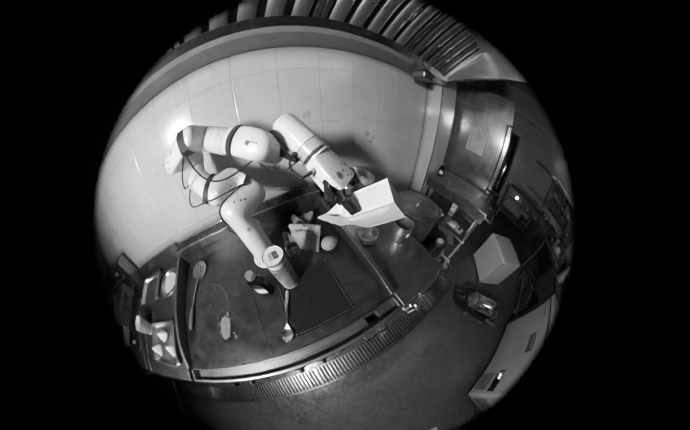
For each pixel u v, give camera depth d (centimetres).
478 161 88.4
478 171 93.2
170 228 44.4
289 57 29.6
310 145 28.1
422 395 41.5
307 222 69.5
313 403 49.7
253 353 28.8
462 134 90.8
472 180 104.5
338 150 75.5
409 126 86.0
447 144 103.0
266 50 22.5
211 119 32.9
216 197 32.7
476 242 149.4
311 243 58.2
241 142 22.3
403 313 105.1
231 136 21.2
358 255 55.0
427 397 37.8
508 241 87.3
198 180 30.0
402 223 60.8
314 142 28.2
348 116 63.5
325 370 79.6
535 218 79.7
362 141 78.6
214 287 44.6
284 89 40.8
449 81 42.1
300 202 71.2
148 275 36.5
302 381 66.8
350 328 39.7
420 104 74.6
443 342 75.1
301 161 31.8
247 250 59.4
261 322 37.4
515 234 142.8
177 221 46.2
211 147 25.7
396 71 49.5
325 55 34.0
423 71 38.4
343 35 19.6
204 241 52.4
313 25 12.6
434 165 113.0
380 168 101.3
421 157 111.2
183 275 43.8
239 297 43.1
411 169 122.4
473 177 101.9
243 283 47.5
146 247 34.2
